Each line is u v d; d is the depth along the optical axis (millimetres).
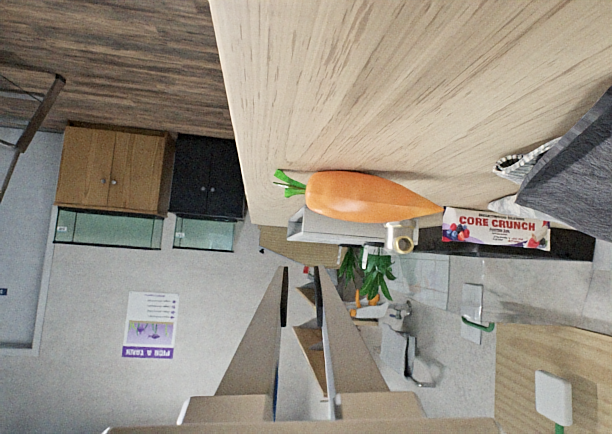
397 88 147
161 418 3210
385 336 1378
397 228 435
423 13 101
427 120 177
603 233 231
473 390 927
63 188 2877
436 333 1135
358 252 2083
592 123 149
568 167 192
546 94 142
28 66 2061
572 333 641
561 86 135
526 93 143
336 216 290
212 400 75
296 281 3487
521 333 760
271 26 112
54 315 3152
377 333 1656
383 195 272
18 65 2058
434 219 579
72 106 2647
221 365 3322
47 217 3280
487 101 152
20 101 2626
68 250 3212
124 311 3238
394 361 1256
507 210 336
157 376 3233
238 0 102
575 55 115
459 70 130
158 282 3301
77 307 3184
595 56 115
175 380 3253
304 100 165
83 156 2920
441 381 1081
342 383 84
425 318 1215
